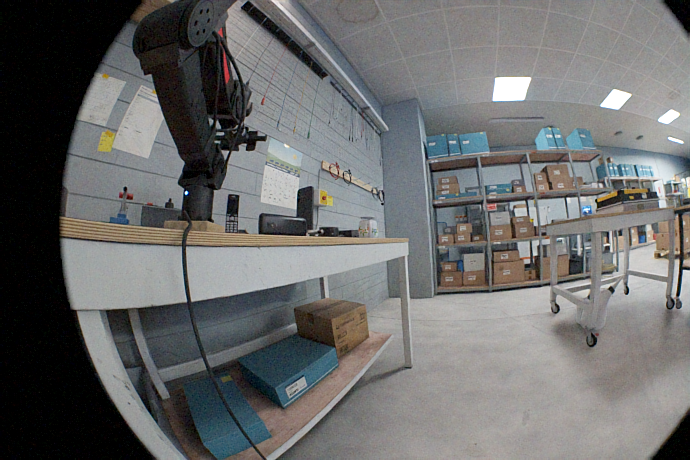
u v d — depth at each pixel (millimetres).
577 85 1730
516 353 894
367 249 599
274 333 818
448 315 1748
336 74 1506
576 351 675
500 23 1166
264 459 80
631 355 357
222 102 199
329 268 413
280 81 943
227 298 631
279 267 281
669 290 406
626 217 651
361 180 2105
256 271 235
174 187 412
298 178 1199
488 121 3276
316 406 400
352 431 445
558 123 2921
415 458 316
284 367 478
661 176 2297
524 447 254
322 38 1285
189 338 374
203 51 80
